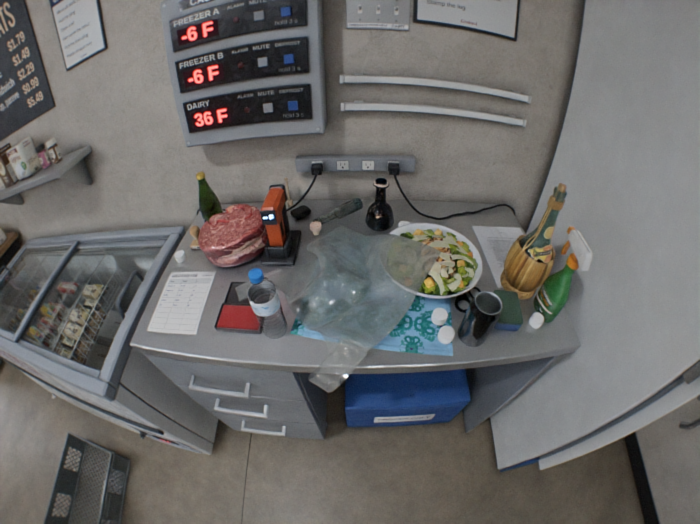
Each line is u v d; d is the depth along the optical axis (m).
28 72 0.460
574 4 0.438
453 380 1.093
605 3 0.340
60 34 0.419
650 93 0.326
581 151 0.638
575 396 0.637
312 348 0.584
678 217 0.321
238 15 0.487
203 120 0.678
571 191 0.715
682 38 0.195
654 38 0.256
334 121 0.789
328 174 0.913
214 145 0.826
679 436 0.586
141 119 0.728
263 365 0.563
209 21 0.486
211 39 0.522
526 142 0.796
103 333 1.109
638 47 0.309
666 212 0.355
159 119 0.739
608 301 0.558
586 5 0.405
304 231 0.854
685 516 0.381
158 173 0.879
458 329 0.590
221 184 0.928
